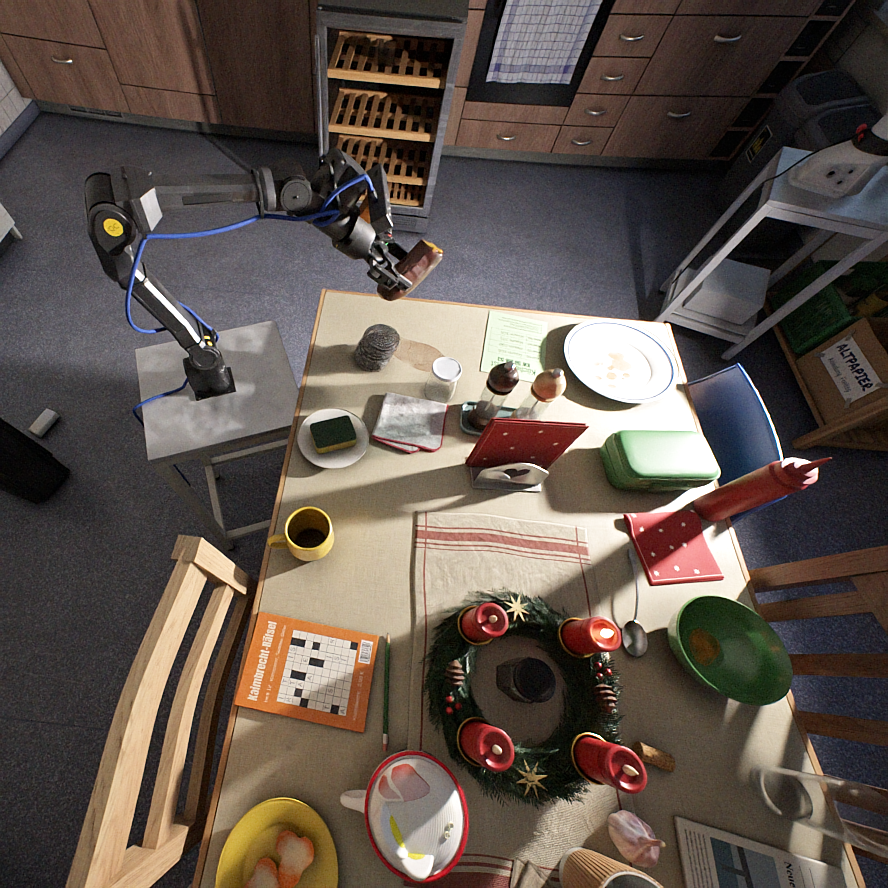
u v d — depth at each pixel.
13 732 1.250
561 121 2.417
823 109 2.019
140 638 1.371
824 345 1.746
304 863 0.553
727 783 0.617
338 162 0.613
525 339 0.998
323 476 0.825
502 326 1.016
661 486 0.783
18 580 1.446
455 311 1.037
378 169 0.675
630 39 2.108
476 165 2.667
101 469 1.645
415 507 0.799
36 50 2.456
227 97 2.500
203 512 1.164
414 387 0.928
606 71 2.229
